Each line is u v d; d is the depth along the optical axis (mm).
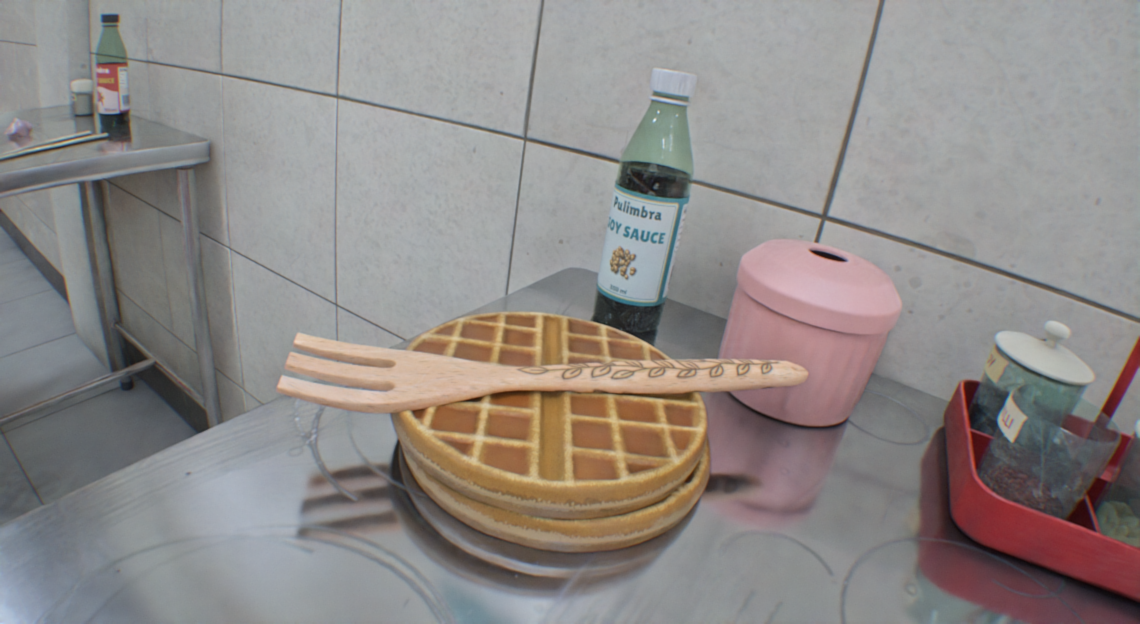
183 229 973
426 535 259
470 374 306
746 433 369
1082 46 335
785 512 304
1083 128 350
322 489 275
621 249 452
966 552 283
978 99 386
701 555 269
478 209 670
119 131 926
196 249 995
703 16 479
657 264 451
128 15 1025
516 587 240
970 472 294
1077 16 331
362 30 690
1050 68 352
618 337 388
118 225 1302
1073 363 317
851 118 442
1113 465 354
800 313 353
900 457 362
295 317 944
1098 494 304
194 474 267
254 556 231
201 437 292
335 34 717
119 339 1379
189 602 203
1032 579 264
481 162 649
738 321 399
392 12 657
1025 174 382
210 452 283
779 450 356
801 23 439
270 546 238
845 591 255
